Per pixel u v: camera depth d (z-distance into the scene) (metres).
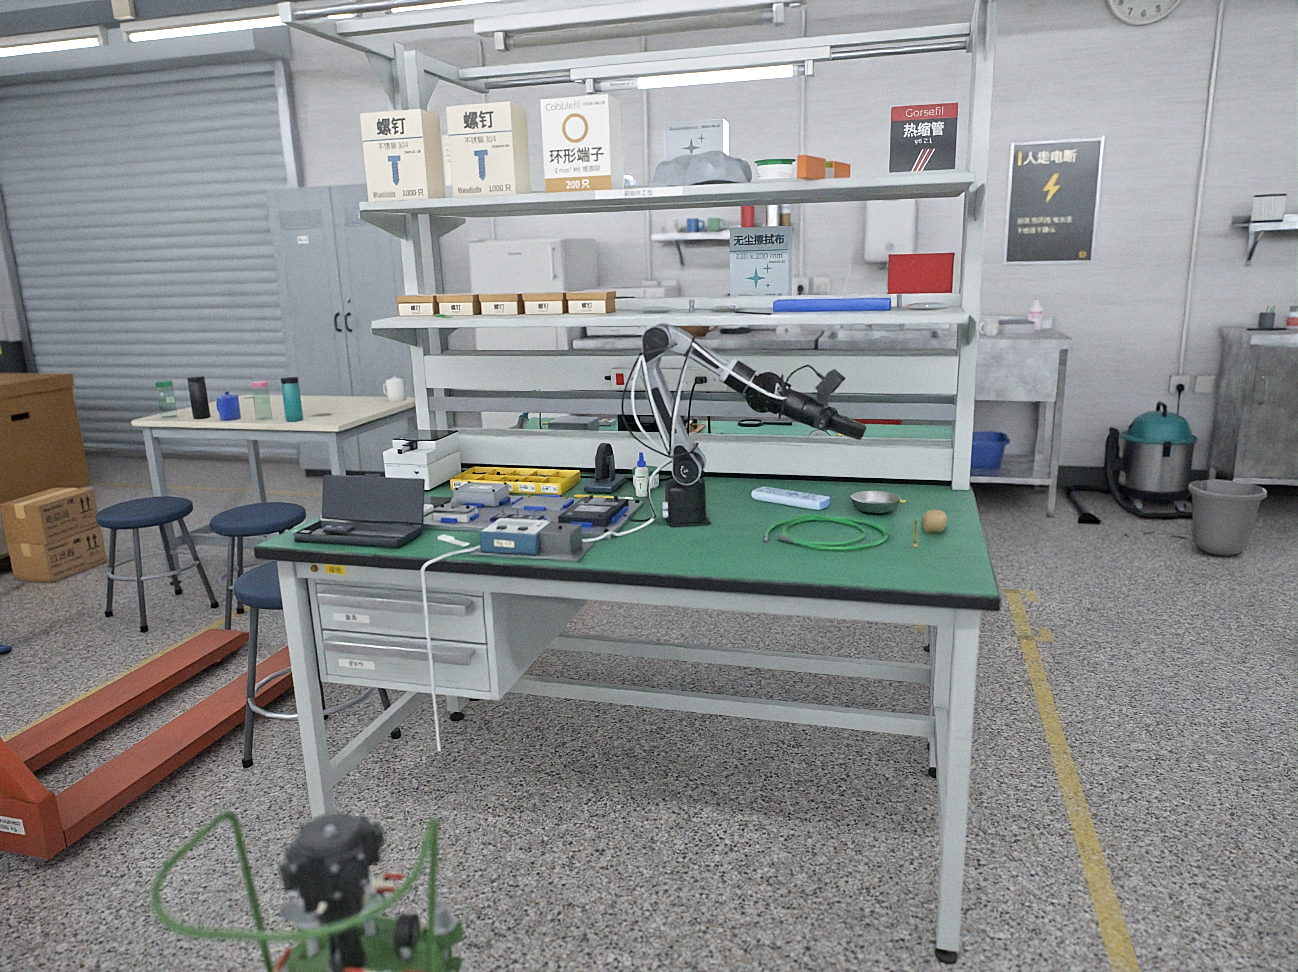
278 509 3.478
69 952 1.873
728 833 2.189
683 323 2.040
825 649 3.172
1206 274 4.687
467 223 5.693
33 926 1.950
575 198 2.037
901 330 5.043
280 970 1.262
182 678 2.982
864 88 4.903
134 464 6.493
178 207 6.163
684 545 1.857
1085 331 4.903
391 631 1.972
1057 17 4.587
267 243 6.054
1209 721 2.626
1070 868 2.031
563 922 1.914
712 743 2.590
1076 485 5.055
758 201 2.319
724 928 1.883
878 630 3.314
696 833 2.193
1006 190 4.839
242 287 6.182
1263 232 4.457
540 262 4.930
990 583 1.600
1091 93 4.628
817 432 2.583
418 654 1.926
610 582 1.733
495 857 2.128
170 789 2.445
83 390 6.774
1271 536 4.207
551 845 2.165
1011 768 2.422
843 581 1.631
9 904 2.020
